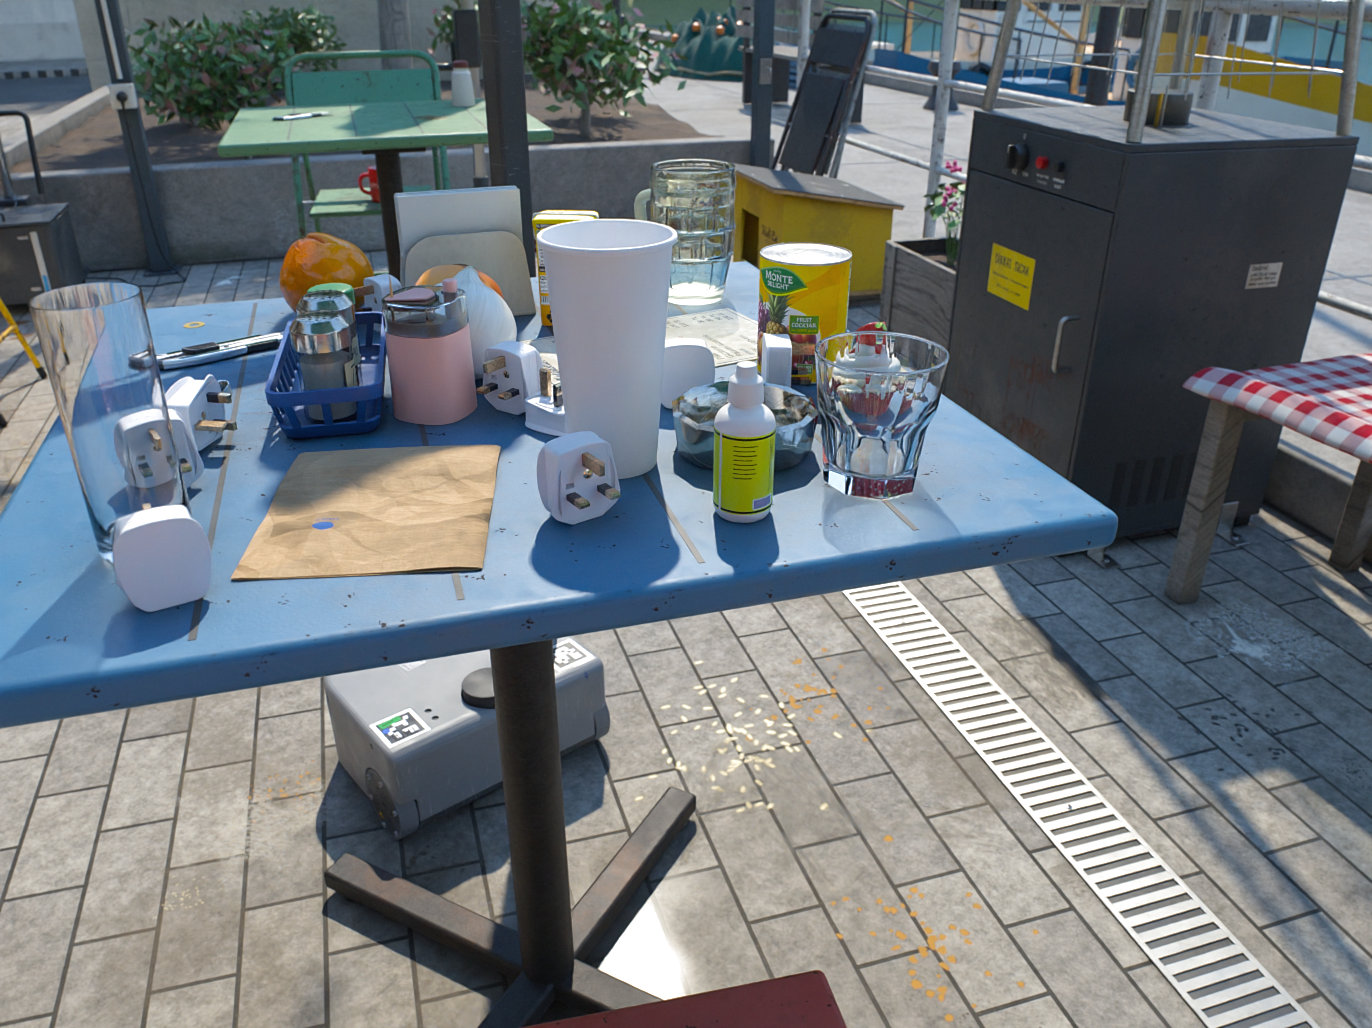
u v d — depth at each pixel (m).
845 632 1.880
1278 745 1.600
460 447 0.749
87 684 0.524
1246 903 1.326
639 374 0.690
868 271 3.640
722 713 1.675
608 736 1.625
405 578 0.607
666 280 0.678
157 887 1.350
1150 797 1.501
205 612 0.574
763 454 0.646
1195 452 2.090
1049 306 2.017
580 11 5.034
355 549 0.633
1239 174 1.832
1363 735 1.620
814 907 1.327
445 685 1.472
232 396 0.866
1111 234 1.822
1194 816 1.466
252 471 0.736
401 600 0.586
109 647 0.544
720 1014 0.675
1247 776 1.539
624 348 0.676
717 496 0.666
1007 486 0.715
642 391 0.698
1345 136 1.868
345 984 1.222
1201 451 1.849
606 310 0.661
